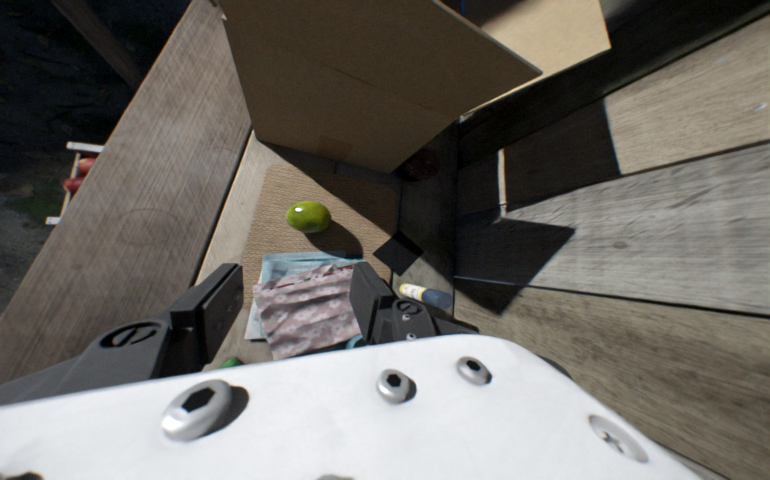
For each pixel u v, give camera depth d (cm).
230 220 28.2
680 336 17.5
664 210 19.8
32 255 73.4
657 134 21.3
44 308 20.4
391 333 7.1
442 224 42.8
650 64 23.0
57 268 21.3
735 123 17.4
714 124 18.4
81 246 22.2
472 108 20.6
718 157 17.8
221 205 28.2
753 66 17.3
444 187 45.2
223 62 32.1
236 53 18.2
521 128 36.0
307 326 27.9
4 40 81.8
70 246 21.9
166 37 104.9
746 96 17.3
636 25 25.0
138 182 25.2
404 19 12.5
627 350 19.8
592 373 21.5
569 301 24.6
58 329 20.5
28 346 19.6
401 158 33.8
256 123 27.8
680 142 19.9
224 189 28.6
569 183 27.5
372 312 7.8
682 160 19.6
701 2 20.7
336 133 28.5
